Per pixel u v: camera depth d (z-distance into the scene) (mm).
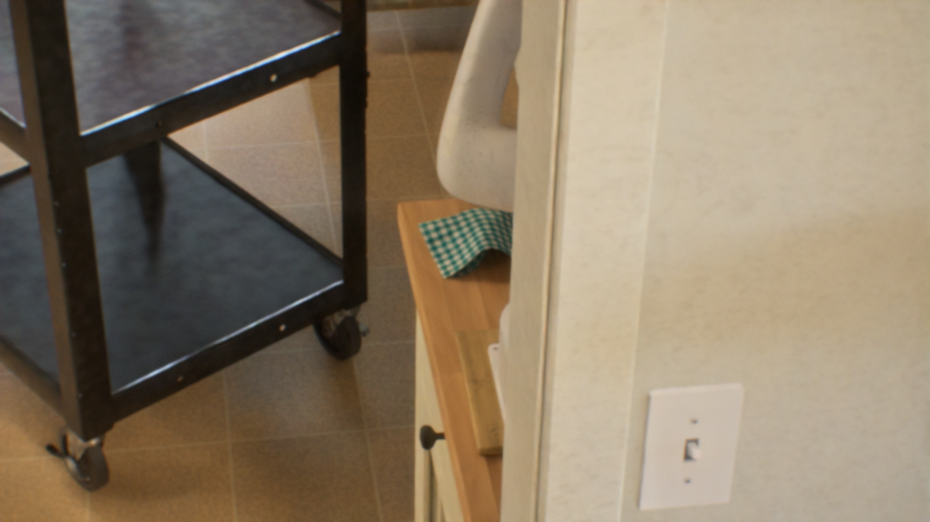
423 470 2349
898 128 1291
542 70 1265
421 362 2286
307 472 3102
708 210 1307
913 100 1279
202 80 2801
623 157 1248
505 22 1821
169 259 3244
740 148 1280
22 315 3108
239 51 2873
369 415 3221
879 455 1472
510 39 1829
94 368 2871
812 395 1424
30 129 2626
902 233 1345
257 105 4031
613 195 1265
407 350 3366
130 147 2716
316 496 3057
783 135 1280
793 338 1388
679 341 1373
